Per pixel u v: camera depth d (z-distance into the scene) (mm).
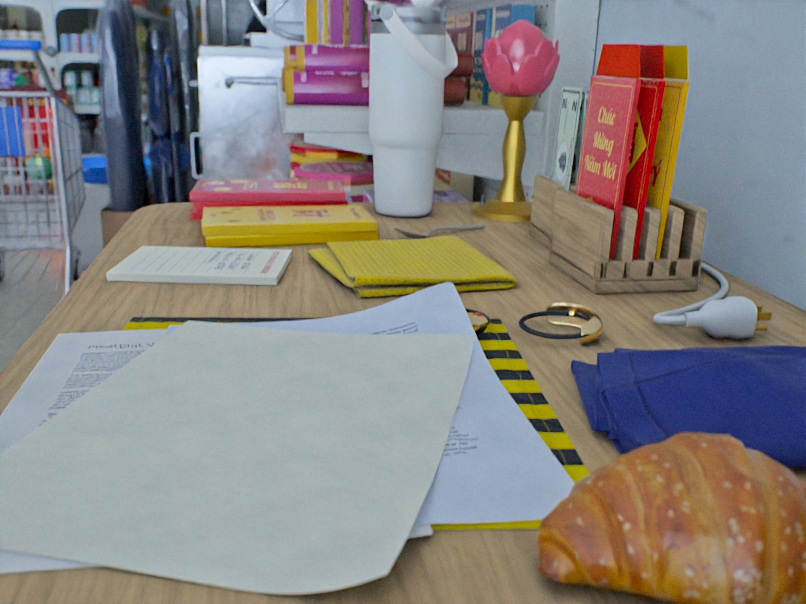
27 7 6299
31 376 489
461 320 561
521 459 404
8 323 2804
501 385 492
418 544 334
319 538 332
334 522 343
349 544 325
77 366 505
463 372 507
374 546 319
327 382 488
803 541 283
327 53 1173
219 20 15579
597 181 720
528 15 1130
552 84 1127
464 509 356
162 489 365
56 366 505
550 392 489
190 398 460
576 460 405
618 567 292
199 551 322
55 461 388
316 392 473
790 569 279
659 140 699
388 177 975
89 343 545
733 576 275
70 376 489
